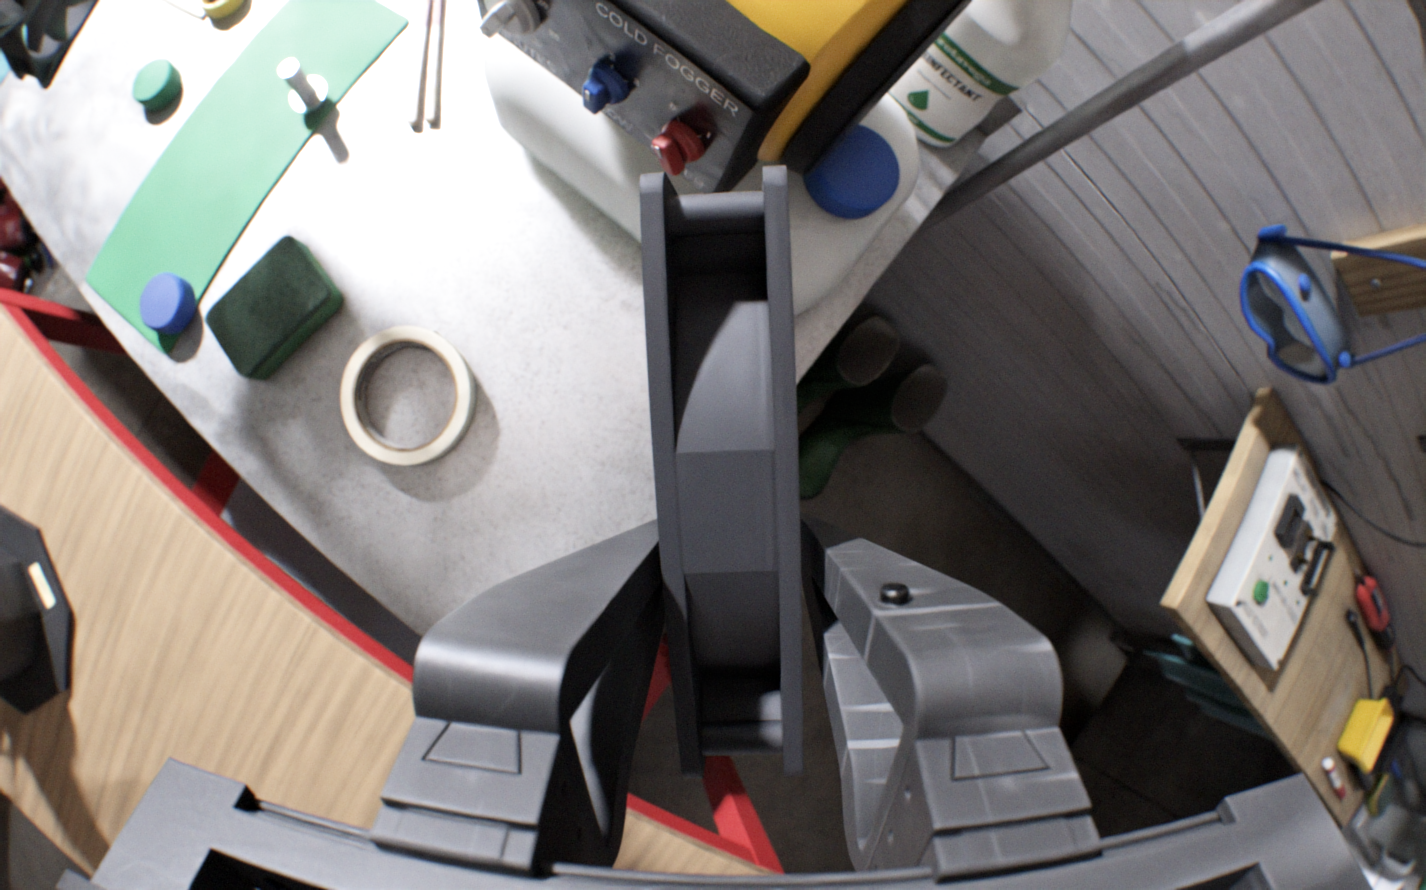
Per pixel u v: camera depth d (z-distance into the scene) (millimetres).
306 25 394
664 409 106
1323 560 524
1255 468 533
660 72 223
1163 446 795
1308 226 378
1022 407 1014
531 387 445
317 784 423
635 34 209
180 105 369
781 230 101
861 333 1161
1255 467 533
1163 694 1305
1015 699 67
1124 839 56
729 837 602
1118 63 401
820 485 1374
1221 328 546
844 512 1434
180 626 397
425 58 423
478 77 434
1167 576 1123
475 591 433
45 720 347
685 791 1341
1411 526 490
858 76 215
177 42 364
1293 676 561
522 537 442
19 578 335
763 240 112
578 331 453
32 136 323
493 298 439
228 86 379
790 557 110
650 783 1322
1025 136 541
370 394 417
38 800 333
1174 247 515
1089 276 642
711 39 202
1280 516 497
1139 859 51
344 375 391
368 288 416
